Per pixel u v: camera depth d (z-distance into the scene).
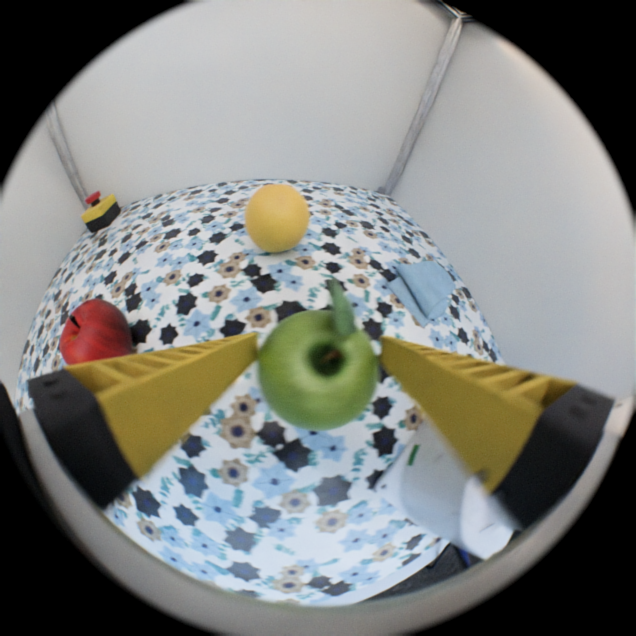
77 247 0.157
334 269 0.215
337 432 0.125
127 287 0.149
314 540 0.070
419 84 0.141
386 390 0.150
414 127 0.238
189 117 0.160
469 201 0.217
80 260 0.147
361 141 0.290
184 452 0.092
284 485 0.096
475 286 0.251
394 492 0.095
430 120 0.203
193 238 0.206
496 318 0.213
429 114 0.195
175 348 0.054
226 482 0.088
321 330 0.093
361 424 0.131
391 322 0.190
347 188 0.387
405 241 0.295
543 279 0.121
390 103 0.199
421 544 0.062
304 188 0.339
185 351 0.056
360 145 0.300
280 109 0.204
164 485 0.070
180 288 0.164
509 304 0.186
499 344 0.208
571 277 0.075
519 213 0.133
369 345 0.098
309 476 0.103
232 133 0.224
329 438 0.122
